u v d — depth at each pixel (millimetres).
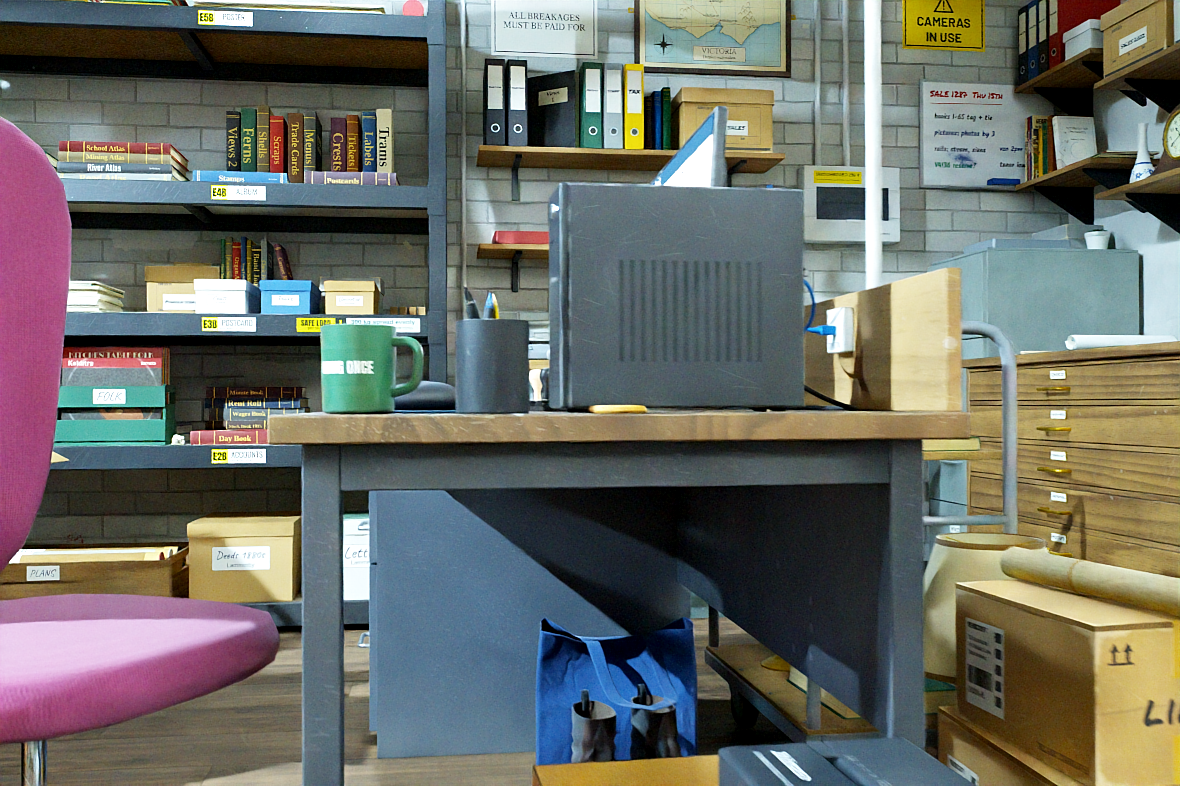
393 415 1154
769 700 2220
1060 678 1436
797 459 1241
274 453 3688
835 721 2059
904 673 1255
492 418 1166
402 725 2393
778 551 1735
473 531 2416
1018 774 1487
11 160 1543
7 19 3588
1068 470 3267
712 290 1343
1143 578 1450
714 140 1540
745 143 4265
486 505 2420
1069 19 4325
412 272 4371
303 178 4039
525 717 2428
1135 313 4211
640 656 2281
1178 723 1386
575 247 1316
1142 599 1441
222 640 1275
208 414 4265
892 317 1392
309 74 4252
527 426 1171
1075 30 4201
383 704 2388
